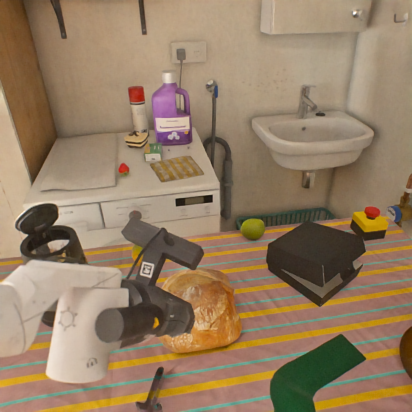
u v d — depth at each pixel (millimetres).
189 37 1473
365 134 1467
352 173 1780
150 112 1605
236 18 1468
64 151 1297
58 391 617
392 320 729
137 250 859
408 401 589
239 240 971
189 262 464
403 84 1349
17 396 612
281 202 2012
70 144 1353
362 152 1674
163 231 498
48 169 1220
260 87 1639
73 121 1565
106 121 1591
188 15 1430
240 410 582
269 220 2065
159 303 482
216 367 650
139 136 1368
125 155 1310
